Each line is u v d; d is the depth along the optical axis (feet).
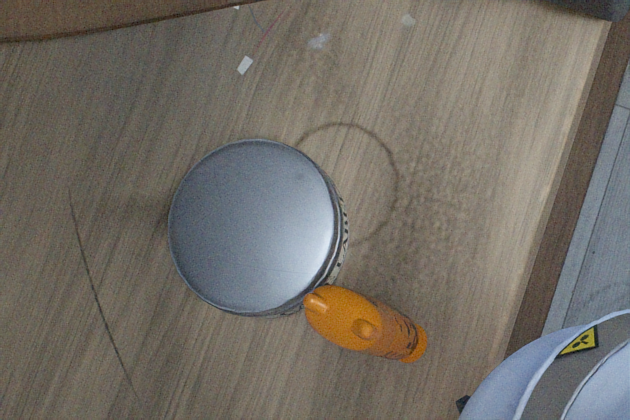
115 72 2.009
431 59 2.004
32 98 2.004
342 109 1.993
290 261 1.838
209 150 1.986
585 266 4.585
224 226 1.848
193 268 1.839
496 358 1.944
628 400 0.868
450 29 2.012
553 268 3.861
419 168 1.976
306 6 2.021
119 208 1.973
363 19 2.016
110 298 1.951
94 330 1.943
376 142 1.984
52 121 1.997
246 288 1.833
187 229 1.848
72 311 1.948
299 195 1.854
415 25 2.013
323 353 1.932
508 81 1.996
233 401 1.922
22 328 1.945
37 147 1.991
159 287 1.952
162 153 1.986
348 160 1.980
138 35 2.018
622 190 4.628
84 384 1.930
